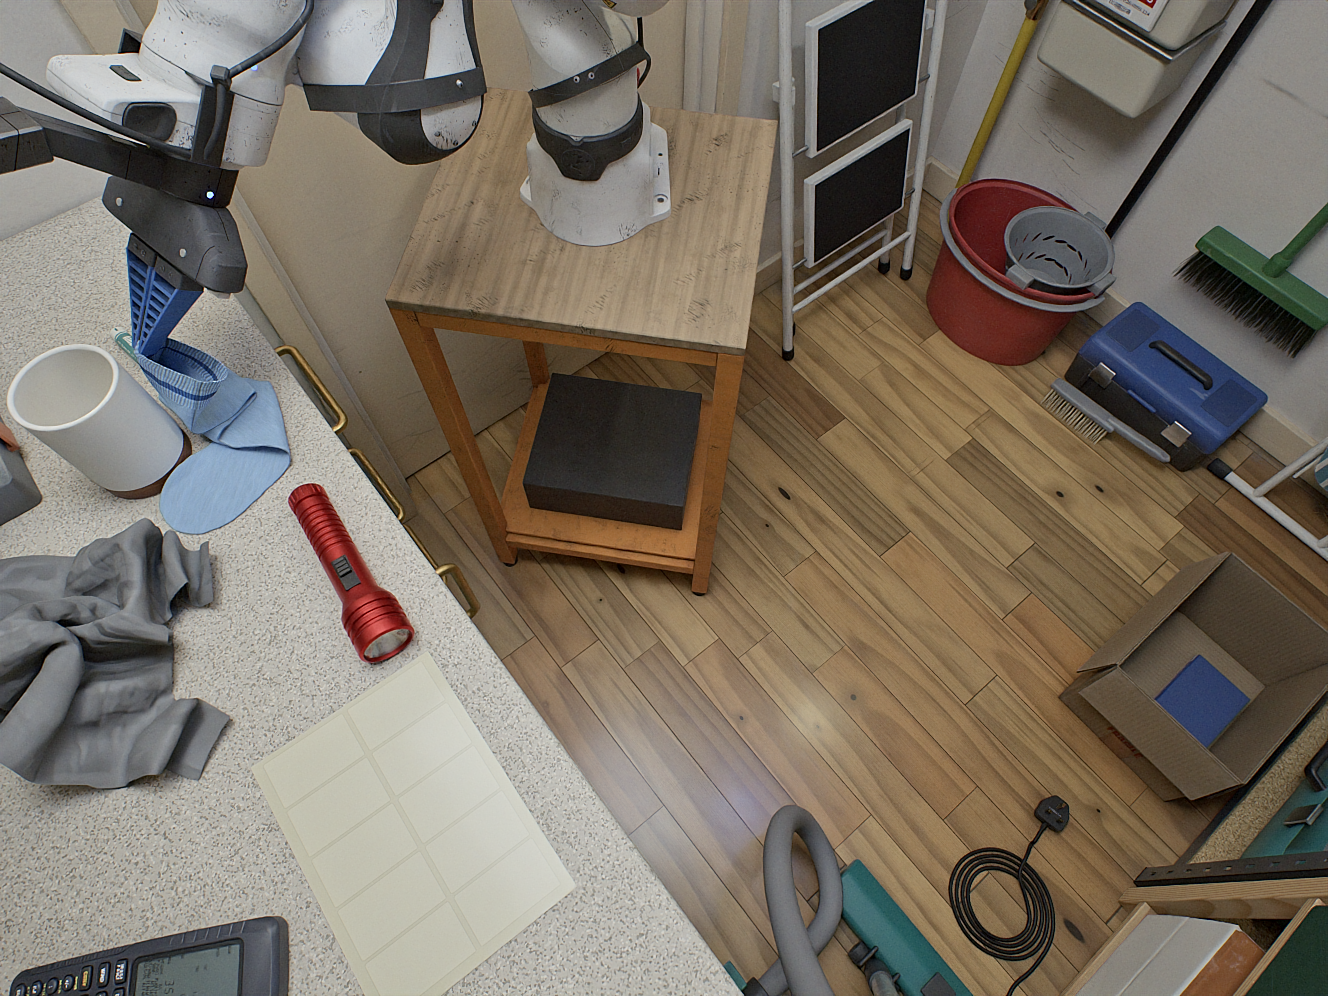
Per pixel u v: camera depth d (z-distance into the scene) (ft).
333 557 2.102
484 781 1.956
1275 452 5.795
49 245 2.716
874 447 5.838
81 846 1.883
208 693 2.046
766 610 5.269
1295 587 5.387
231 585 2.178
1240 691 4.973
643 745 4.872
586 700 4.990
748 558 5.433
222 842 1.890
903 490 5.682
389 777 1.957
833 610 5.274
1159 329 5.736
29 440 2.374
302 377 4.049
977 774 4.820
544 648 5.136
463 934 1.808
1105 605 5.313
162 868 1.864
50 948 1.789
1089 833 4.680
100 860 1.870
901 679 5.074
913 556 5.454
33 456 2.349
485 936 1.807
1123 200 5.683
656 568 5.008
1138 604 5.319
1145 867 4.595
